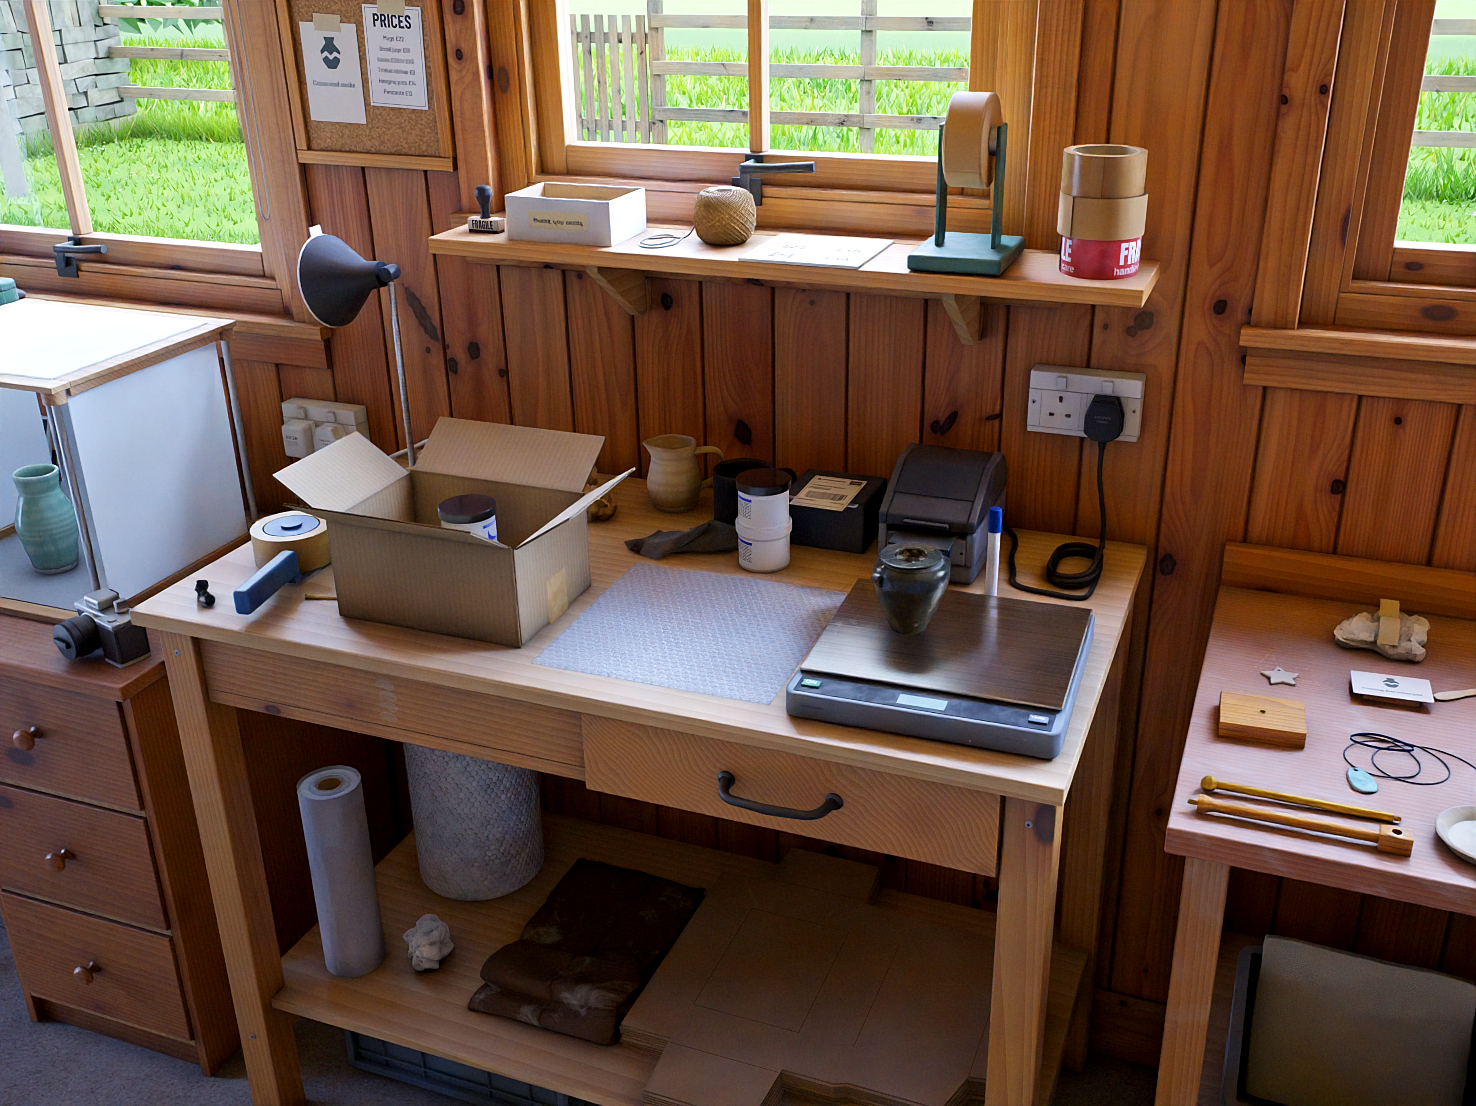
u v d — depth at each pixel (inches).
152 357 85.18
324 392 95.71
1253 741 62.83
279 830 94.65
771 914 88.15
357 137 86.64
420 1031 81.60
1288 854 55.66
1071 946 87.33
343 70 85.18
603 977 83.27
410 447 85.12
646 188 82.44
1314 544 75.23
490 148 83.96
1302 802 58.09
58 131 98.16
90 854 86.93
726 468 82.41
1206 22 67.66
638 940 88.07
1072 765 58.51
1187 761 61.48
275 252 93.90
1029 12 71.08
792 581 74.83
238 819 79.32
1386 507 73.18
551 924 89.21
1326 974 71.39
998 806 59.23
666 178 82.85
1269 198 69.14
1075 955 86.60
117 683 78.97
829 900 89.31
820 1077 75.87
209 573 76.88
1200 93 68.92
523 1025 81.89
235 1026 93.27
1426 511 72.54
